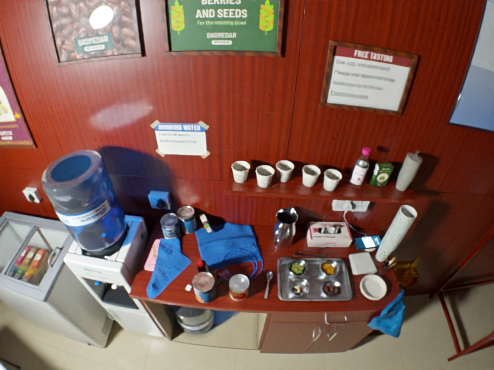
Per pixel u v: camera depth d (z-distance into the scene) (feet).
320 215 4.194
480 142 3.031
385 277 3.569
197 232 4.288
